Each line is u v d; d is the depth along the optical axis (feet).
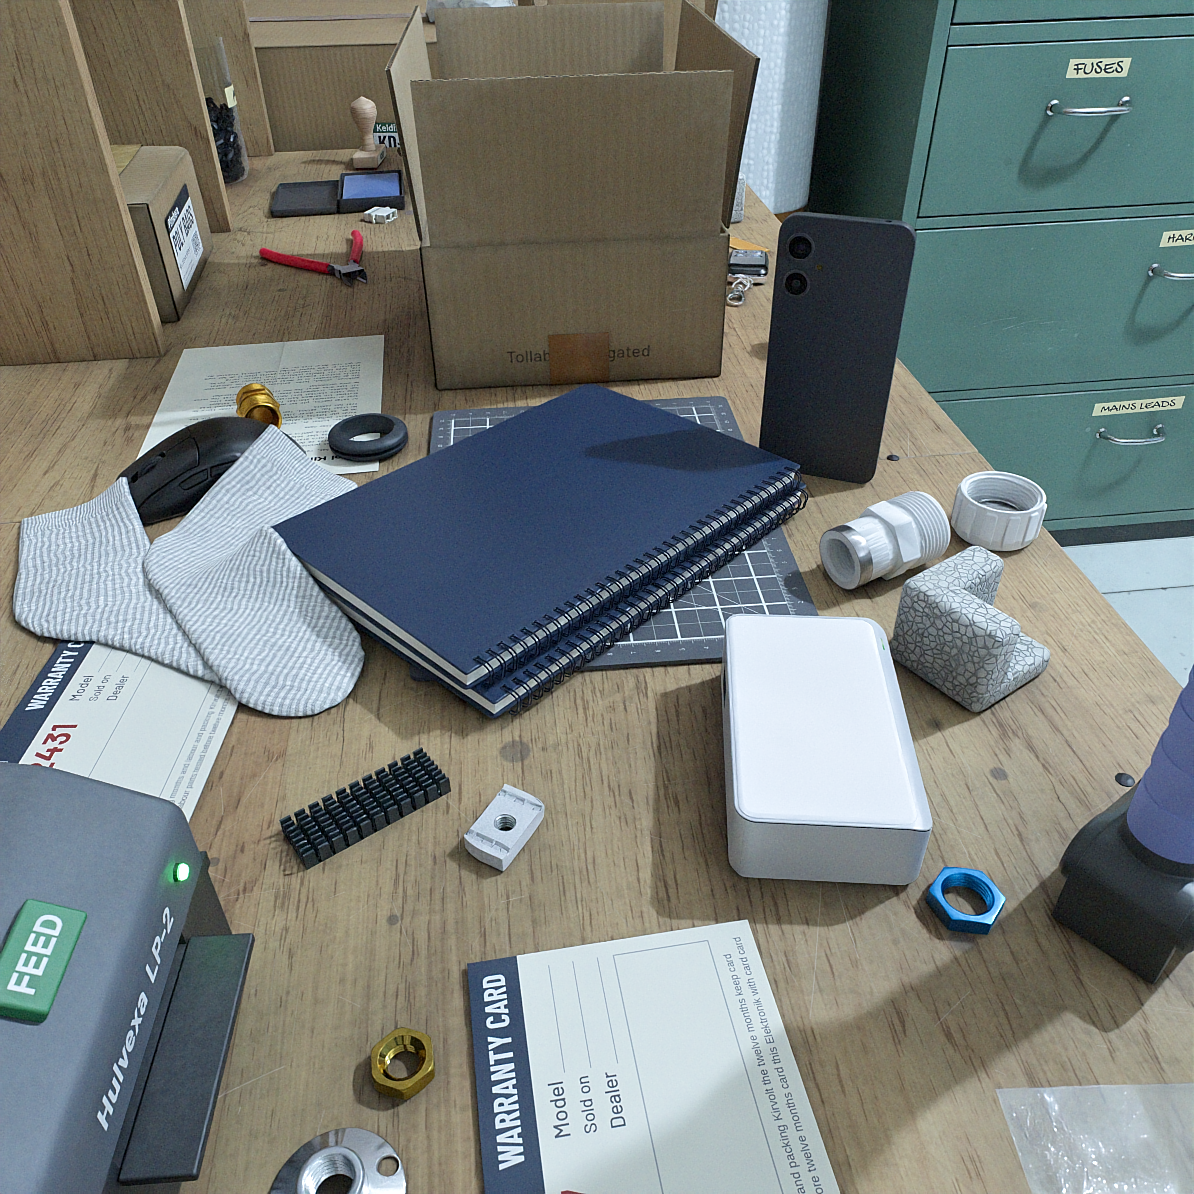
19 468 2.297
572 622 1.657
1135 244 5.615
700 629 1.774
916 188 5.291
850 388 2.066
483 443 2.149
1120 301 5.812
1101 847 1.229
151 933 0.989
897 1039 1.180
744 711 1.439
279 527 1.902
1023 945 1.276
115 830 1.027
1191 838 1.149
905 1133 1.095
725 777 1.483
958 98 5.047
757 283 3.157
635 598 1.775
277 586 1.813
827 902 1.332
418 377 2.650
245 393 2.377
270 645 1.724
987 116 5.114
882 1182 1.056
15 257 2.585
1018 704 1.626
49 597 1.863
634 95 2.164
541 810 1.435
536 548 1.814
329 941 1.298
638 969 1.249
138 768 1.534
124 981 0.930
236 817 1.465
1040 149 5.243
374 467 2.268
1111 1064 1.153
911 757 1.377
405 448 2.342
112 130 3.419
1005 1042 1.175
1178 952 1.265
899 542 1.823
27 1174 0.780
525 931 1.304
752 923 1.308
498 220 2.329
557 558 1.787
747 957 1.259
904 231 1.856
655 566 1.828
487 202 2.298
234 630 1.751
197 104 3.401
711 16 3.683
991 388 6.071
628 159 2.257
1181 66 5.078
